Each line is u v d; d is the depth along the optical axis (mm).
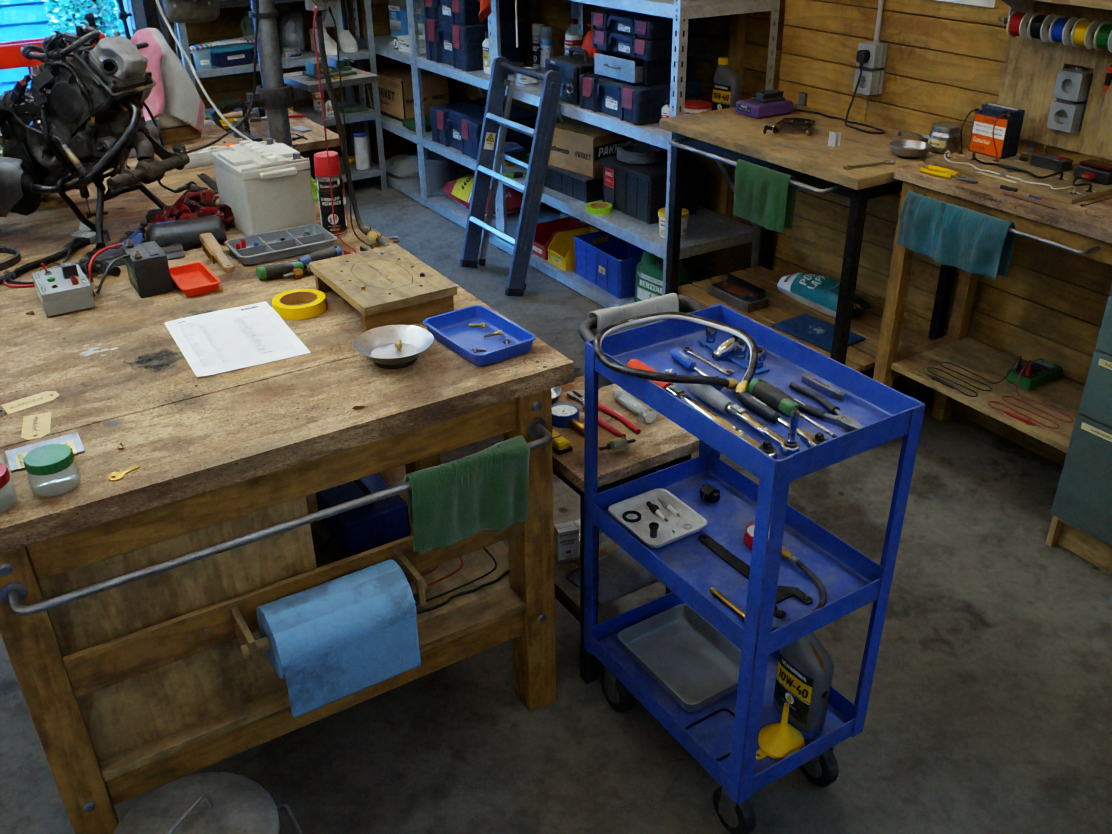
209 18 2931
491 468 1783
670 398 1651
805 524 1937
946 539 2772
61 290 2045
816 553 1903
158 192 2839
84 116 2333
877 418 1663
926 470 3086
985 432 3285
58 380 1799
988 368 3026
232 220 2548
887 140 3140
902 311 2986
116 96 2305
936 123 3003
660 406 1683
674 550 1917
